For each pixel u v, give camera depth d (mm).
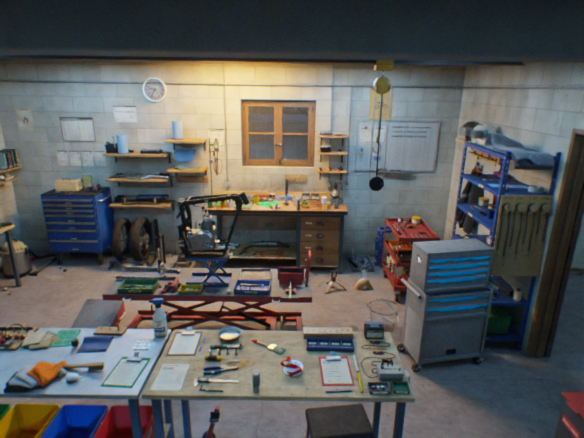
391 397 2123
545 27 1325
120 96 5459
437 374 3619
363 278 5100
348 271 5624
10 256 4944
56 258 5846
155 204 5604
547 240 3581
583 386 3497
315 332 2602
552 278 3622
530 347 3833
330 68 5353
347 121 5553
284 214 5312
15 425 2674
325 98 5464
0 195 5581
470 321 3605
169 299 3785
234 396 2119
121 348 2487
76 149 5668
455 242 3624
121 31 1330
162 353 2446
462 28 1326
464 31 1329
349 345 2541
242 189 5835
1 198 5601
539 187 3620
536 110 3769
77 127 5575
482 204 4321
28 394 2115
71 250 5589
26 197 5872
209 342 2557
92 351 2451
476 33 1330
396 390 2145
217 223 5912
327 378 2250
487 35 1332
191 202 3735
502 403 3295
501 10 1310
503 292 4019
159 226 6001
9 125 5572
